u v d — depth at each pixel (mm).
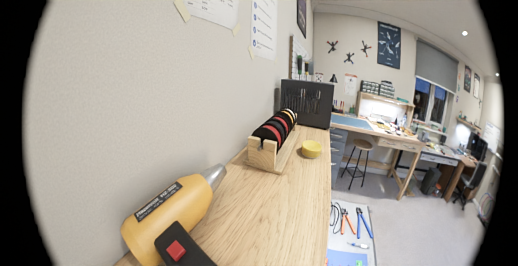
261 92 432
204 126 232
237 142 342
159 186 155
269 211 196
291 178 265
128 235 75
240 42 288
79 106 53
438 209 828
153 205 114
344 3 1432
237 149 346
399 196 1336
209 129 244
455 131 927
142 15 96
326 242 143
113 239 77
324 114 477
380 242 935
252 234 161
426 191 1185
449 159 814
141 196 127
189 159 207
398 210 1205
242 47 299
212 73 229
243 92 335
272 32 442
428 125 1418
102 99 78
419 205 1103
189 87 189
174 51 152
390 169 1805
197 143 220
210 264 87
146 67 121
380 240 956
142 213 100
